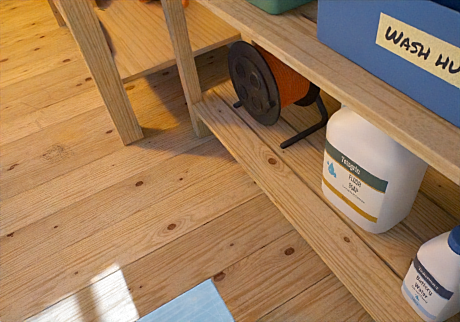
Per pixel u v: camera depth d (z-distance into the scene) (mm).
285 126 973
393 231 722
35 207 1065
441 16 329
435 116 382
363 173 638
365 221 710
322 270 829
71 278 890
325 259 702
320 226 749
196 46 1225
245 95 923
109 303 834
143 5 1518
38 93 1497
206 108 1067
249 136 962
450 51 335
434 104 376
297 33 536
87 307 834
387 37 395
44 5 2173
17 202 1087
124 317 808
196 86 1056
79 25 921
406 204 689
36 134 1308
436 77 361
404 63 389
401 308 620
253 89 869
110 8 1537
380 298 636
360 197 680
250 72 842
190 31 1306
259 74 813
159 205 1015
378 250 698
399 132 378
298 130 956
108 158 1174
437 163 351
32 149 1252
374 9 395
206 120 1029
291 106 1027
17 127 1350
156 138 1214
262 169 876
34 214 1047
